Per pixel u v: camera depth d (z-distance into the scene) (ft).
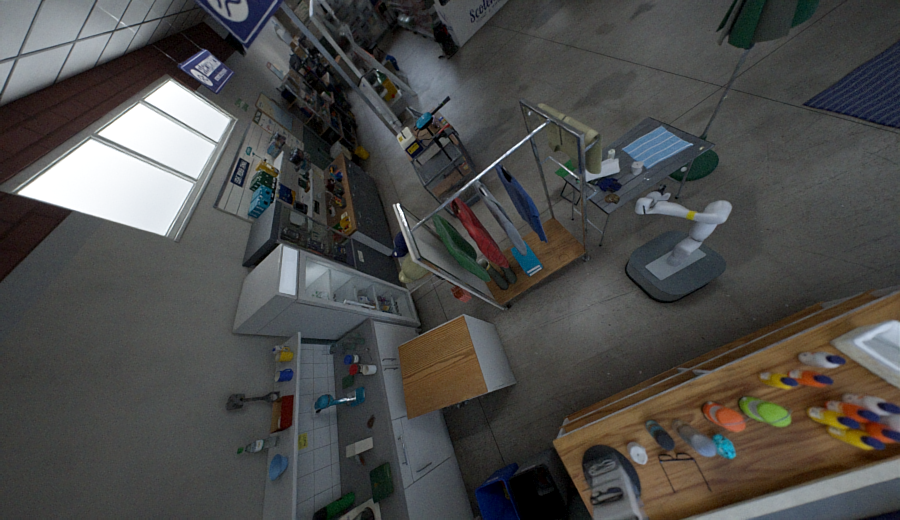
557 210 8.808
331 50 34.964
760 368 3.479
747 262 5.710
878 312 3.157
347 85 30.753
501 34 15.899
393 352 7.604
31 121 5.139
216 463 4.382
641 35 9.926
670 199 7.057
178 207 6.775
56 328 3.864
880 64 5.833
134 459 3.730
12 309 3.650
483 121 13.219
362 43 31.439
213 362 5.202
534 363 7.232
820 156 5.769
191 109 9.435
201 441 4.394
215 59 7.439
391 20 30.828
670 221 6.843
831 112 5.974
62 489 3.169
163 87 8.947
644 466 3.689
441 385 5.829
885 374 2.881
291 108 17.078
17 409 3.241
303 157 12.719
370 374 6.431
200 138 8.927
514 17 15.884
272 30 25.522
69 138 5.569
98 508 3.285
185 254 6.015
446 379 5.822
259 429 5.158
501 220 4.476
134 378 4.201
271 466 4.611
